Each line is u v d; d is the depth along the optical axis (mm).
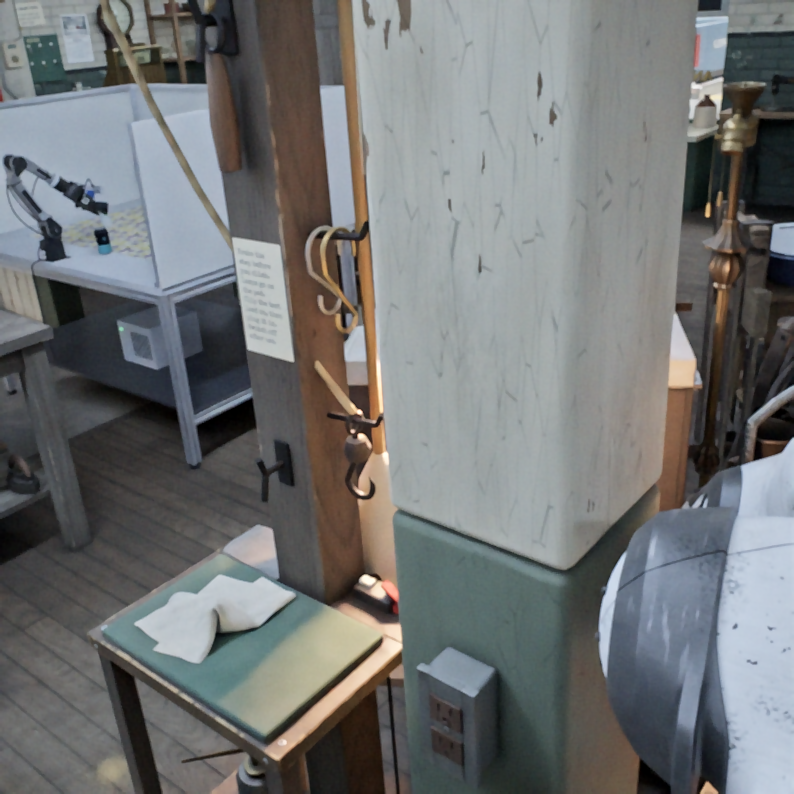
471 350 637
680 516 349
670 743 309
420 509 737
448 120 577
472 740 738
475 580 726
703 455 1633
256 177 912
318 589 1123
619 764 869
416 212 622
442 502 716
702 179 6622
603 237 577
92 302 5455
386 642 1054
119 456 3531
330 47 4220
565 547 654
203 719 978
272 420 1051
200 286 3207
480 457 671
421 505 734
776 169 6479
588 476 647
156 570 2795
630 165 585
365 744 1274
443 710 745
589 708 762
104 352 3968
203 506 3136
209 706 976
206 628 1043
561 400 603
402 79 588
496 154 563
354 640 1043
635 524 749
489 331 620
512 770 788
